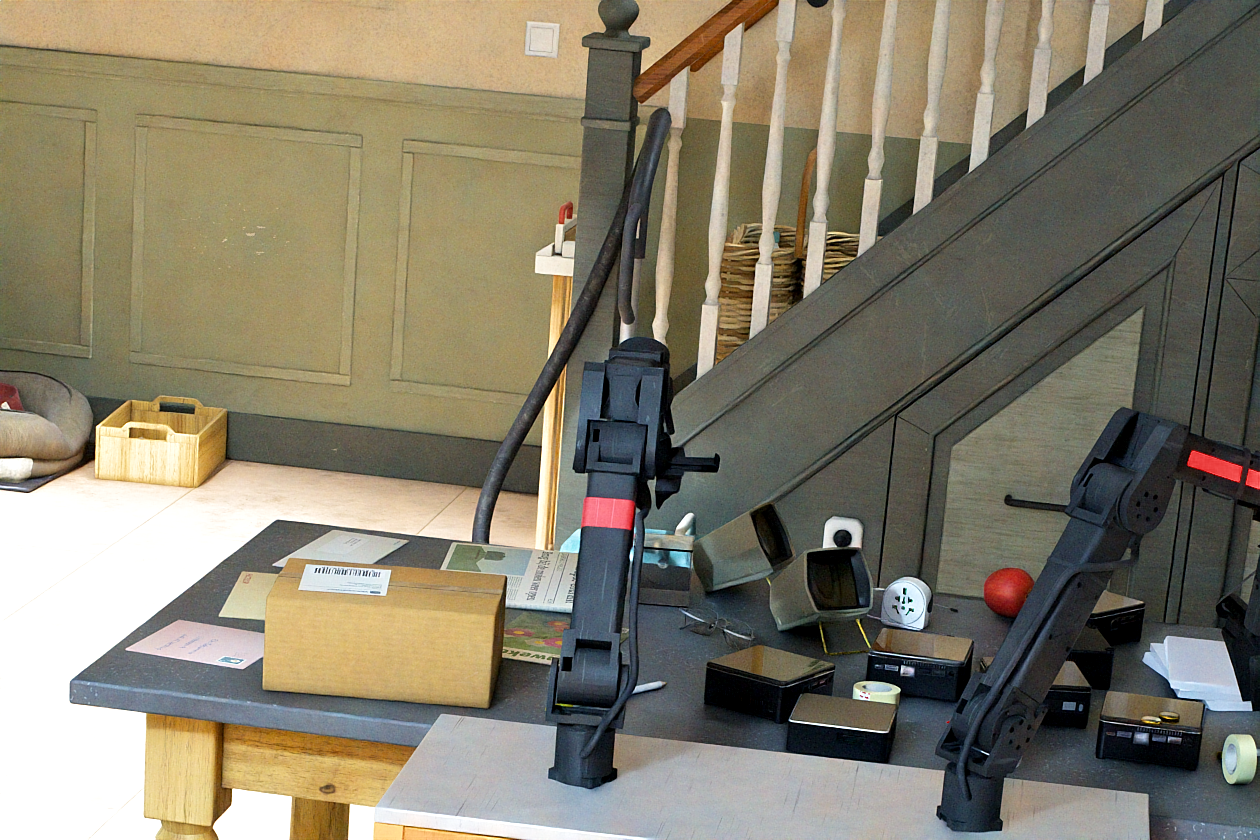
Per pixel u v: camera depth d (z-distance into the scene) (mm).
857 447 6958
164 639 3936
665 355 3841
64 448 8033
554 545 7138
